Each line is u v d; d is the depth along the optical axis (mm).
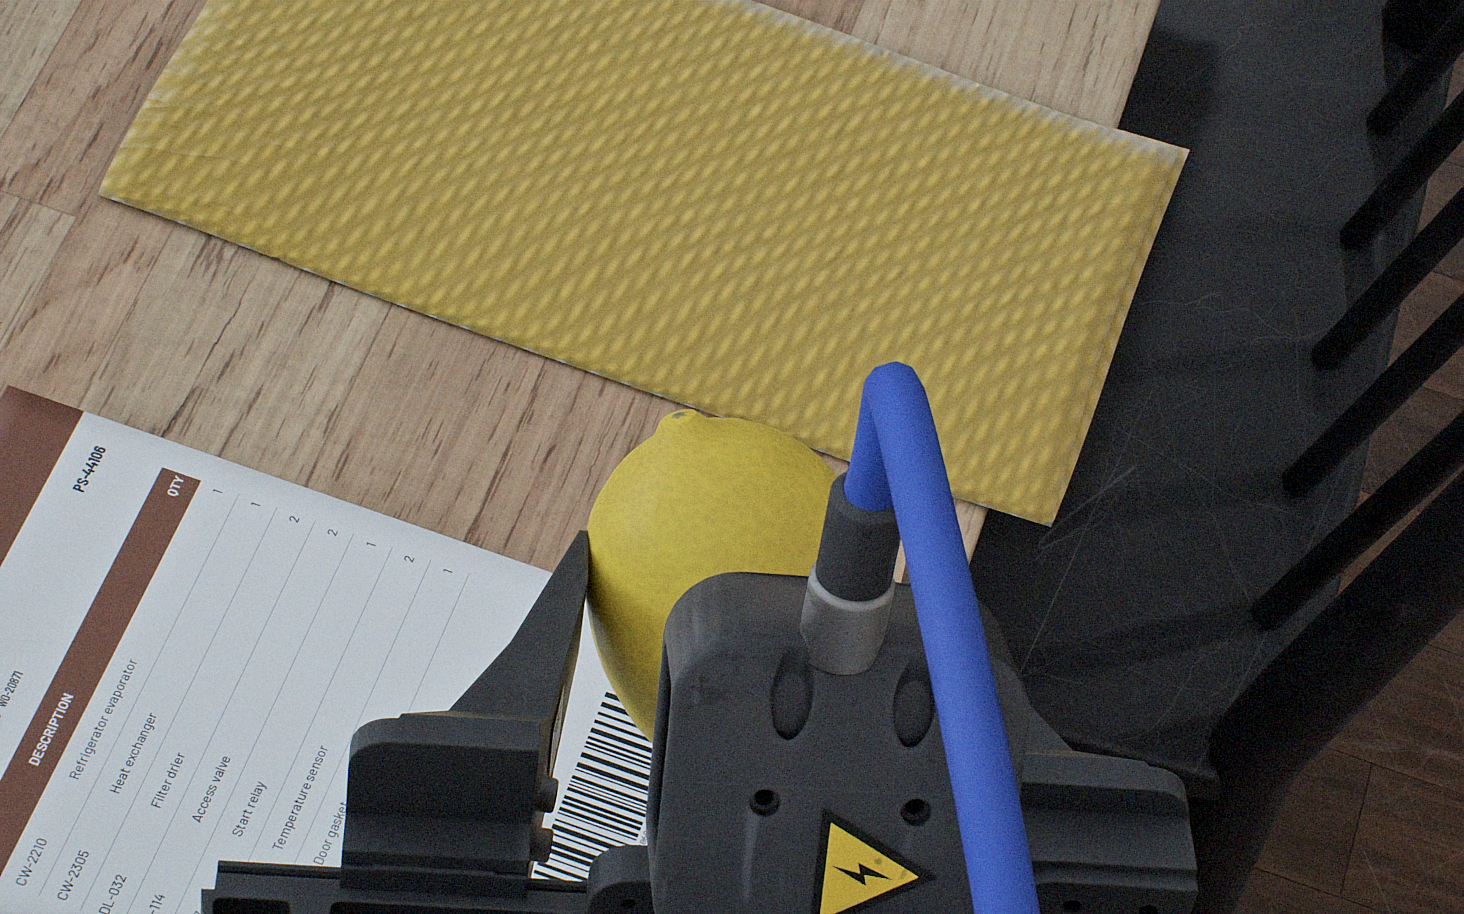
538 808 517
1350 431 1190
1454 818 1686
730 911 419
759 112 920
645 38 929
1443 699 1723
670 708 410
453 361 870
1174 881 492
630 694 557
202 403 853
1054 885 490
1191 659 1191
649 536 544
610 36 927
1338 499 1236
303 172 891
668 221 898
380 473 849
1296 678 1102
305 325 870
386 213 888
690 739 411
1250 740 1140
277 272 878
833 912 419
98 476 838
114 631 815
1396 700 1719
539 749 500
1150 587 1205
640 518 546
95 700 805
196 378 857
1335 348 1255
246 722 807
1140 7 966
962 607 353
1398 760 1700
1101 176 924
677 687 408
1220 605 1205
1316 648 1086
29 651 809
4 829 784
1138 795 496
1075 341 892
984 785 340
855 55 935
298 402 857
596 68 921
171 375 857
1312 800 1681
